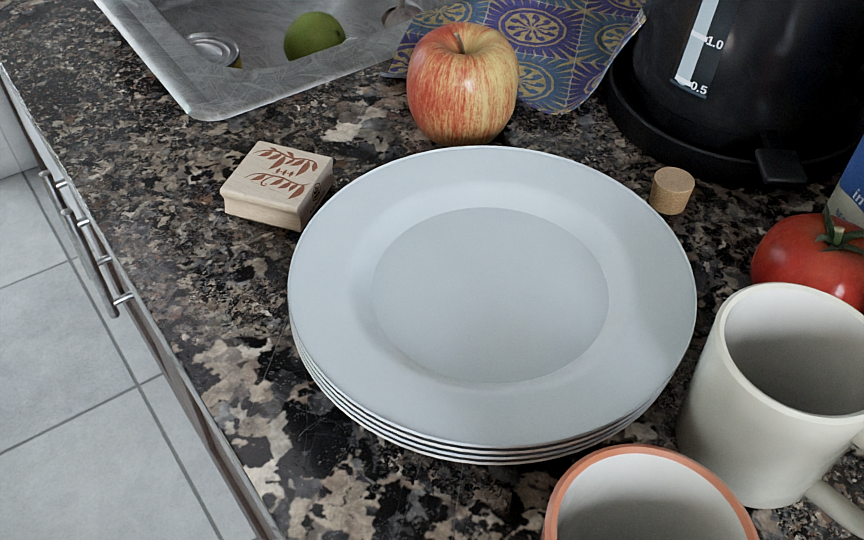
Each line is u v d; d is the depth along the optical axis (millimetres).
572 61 597
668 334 371
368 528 338
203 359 398
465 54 503
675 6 472
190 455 1358
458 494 350
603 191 445
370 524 340
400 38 612
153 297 426
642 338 371
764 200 493
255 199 450
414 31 614
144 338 1293
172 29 615
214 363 397
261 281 436
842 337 334
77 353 1503
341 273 401
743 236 470
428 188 449
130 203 478
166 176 496
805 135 484
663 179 474
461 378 367
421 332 387
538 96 564
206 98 552
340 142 524
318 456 362
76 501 1295
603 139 533
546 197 447
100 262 927
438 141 513
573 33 626
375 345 369
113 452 1359
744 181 494
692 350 409
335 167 506
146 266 442
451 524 340
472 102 483
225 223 468
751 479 328
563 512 284
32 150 1814
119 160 506
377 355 364
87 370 1476
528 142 528
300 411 378
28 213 1769
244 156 512
